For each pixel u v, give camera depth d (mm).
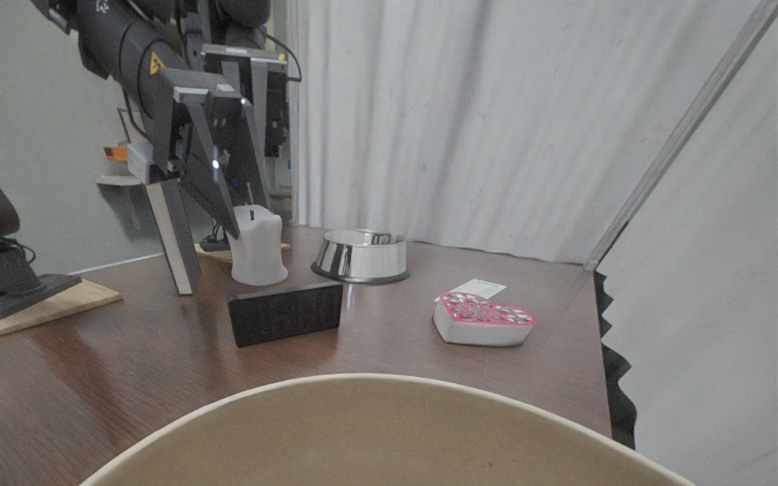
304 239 837
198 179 289
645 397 278
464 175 692
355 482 140
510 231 722
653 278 377
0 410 267
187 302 468
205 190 294
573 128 570
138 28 242
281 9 1247
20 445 236
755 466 150
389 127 726
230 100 272
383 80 673
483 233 756
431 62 626
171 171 285
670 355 264
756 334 193
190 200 1532
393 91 682
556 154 605
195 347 360
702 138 466
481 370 331
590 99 537
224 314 435
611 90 523
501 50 558
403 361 343
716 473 165
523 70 568
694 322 250
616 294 508
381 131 731
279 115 353
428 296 506
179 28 477
